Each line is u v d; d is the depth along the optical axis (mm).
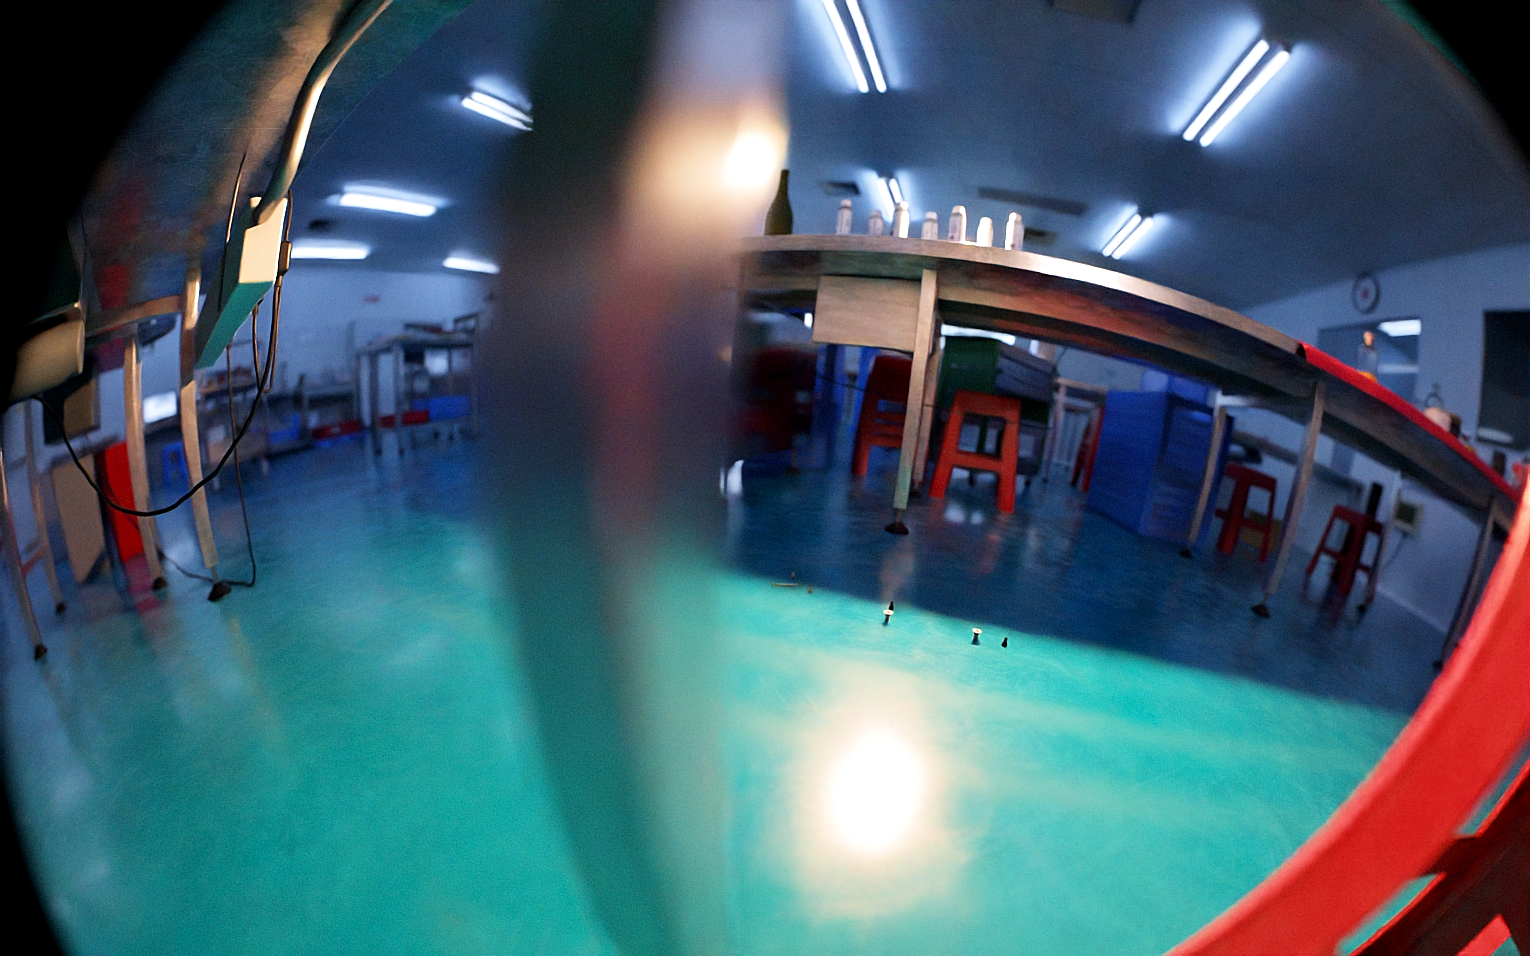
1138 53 1071
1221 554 1801
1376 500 1439
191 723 248
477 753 393
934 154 2937
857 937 288
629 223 50
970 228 4465
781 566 973
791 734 500
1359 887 86
